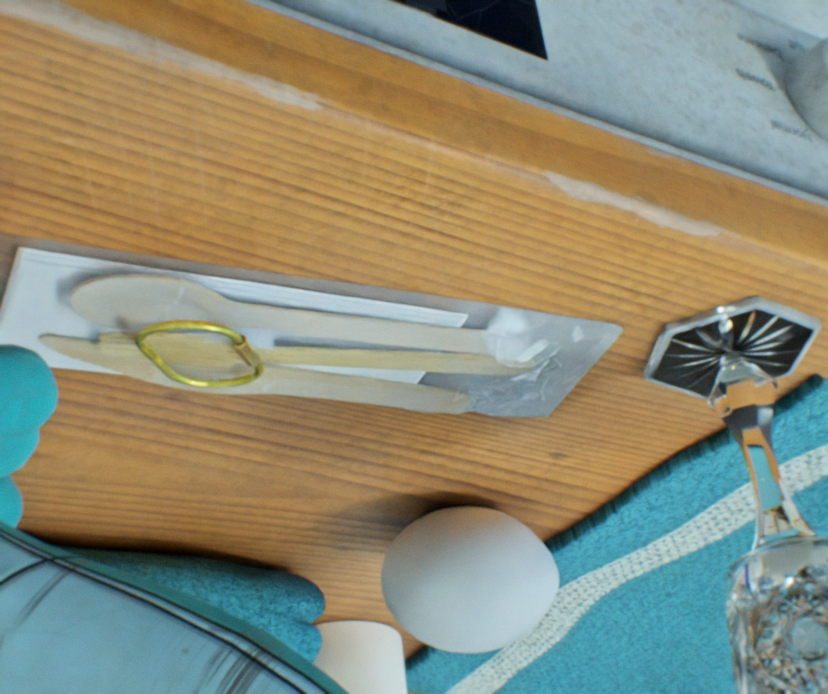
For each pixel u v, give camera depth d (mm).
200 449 541
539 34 508
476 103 421
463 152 407
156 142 388
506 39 494
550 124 436
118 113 377
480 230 438
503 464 579
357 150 399
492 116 422
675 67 548
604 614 726
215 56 369
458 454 567
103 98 372
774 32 608
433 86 414
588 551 648
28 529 584
